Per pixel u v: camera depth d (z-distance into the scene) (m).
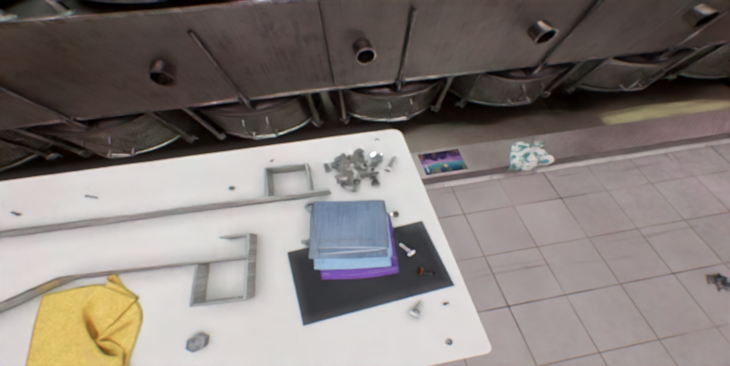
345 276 0.487
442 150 1.386
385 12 0.784
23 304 0.474
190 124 1.332
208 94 1.003
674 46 1.197
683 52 1.295
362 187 0.592
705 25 1.087
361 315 0.466
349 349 0.441
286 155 0.636
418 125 1.665
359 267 0.481
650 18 1.003
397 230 0.539
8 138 1.135
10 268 0.505
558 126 1.660
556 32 0.910
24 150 1.170
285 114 1.188
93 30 0.690
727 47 1.339
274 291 0.485
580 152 1.379
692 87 1.835
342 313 0.464
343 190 0.589
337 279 0.492
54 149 1.573
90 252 0.520
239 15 0.717
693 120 1.489
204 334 0.447
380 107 1.241
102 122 1.103
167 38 0.747
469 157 1.364
